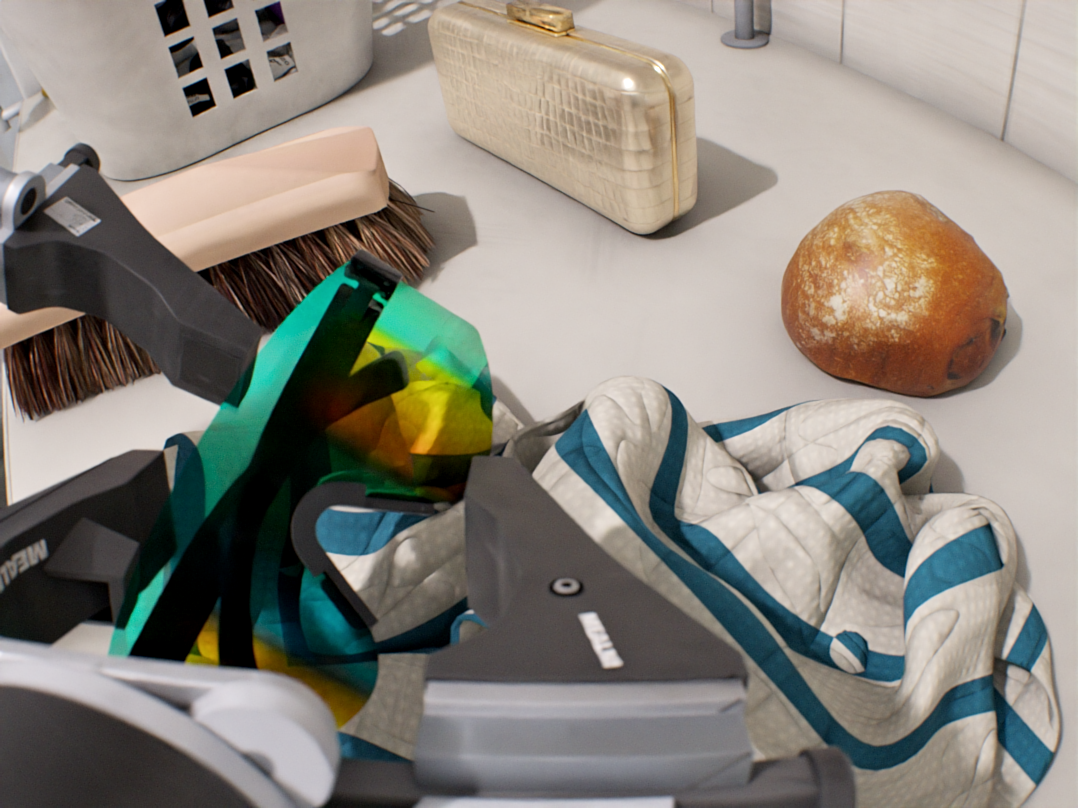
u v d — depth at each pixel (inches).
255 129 22.68
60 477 13.73
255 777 2.84
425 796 3.43
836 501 8.60
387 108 22.68
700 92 20.93
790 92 20.51
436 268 16.54
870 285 11.75
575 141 15.84
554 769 3.44
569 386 13.66
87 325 14.40
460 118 19.43
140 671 3.00
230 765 2.77
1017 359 12.74
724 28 24.30
